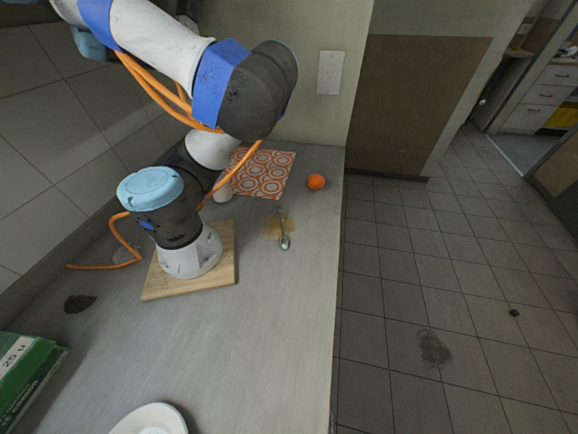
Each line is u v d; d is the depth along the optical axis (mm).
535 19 2254
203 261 434
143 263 469
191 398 314
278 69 236
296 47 626
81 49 278
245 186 648
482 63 1377
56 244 441
